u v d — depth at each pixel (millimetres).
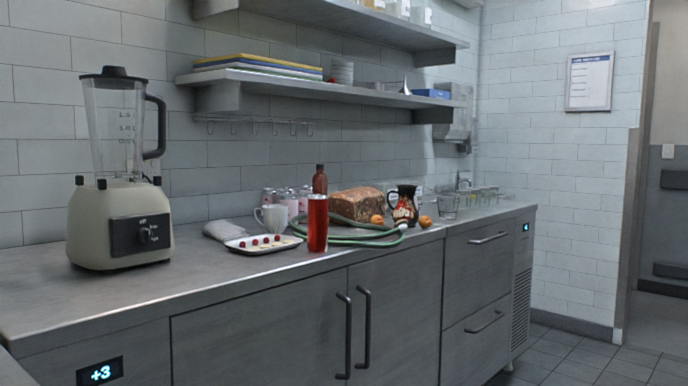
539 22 3045
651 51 3756
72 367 816
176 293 955
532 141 3131
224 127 1818
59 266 1142
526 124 3149
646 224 3878
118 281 1030
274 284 1135
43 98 1358
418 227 1712
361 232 1607
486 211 2123
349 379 1397
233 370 1075
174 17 1631
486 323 1993
